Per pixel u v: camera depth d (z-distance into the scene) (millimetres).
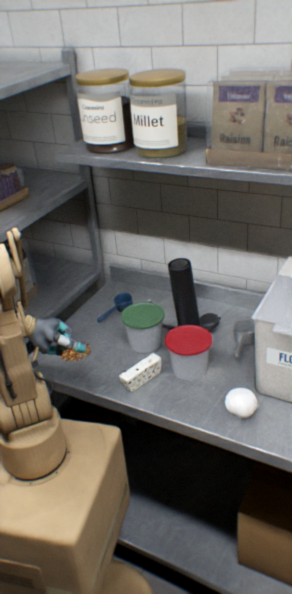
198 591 1948
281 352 1351
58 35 1683
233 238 1735
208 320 1708
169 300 1902
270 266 1721
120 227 1941
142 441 2284
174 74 1400
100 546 1292
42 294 1935
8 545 1200
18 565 1229
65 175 1911
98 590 1303
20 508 1215
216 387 1503
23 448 1215
